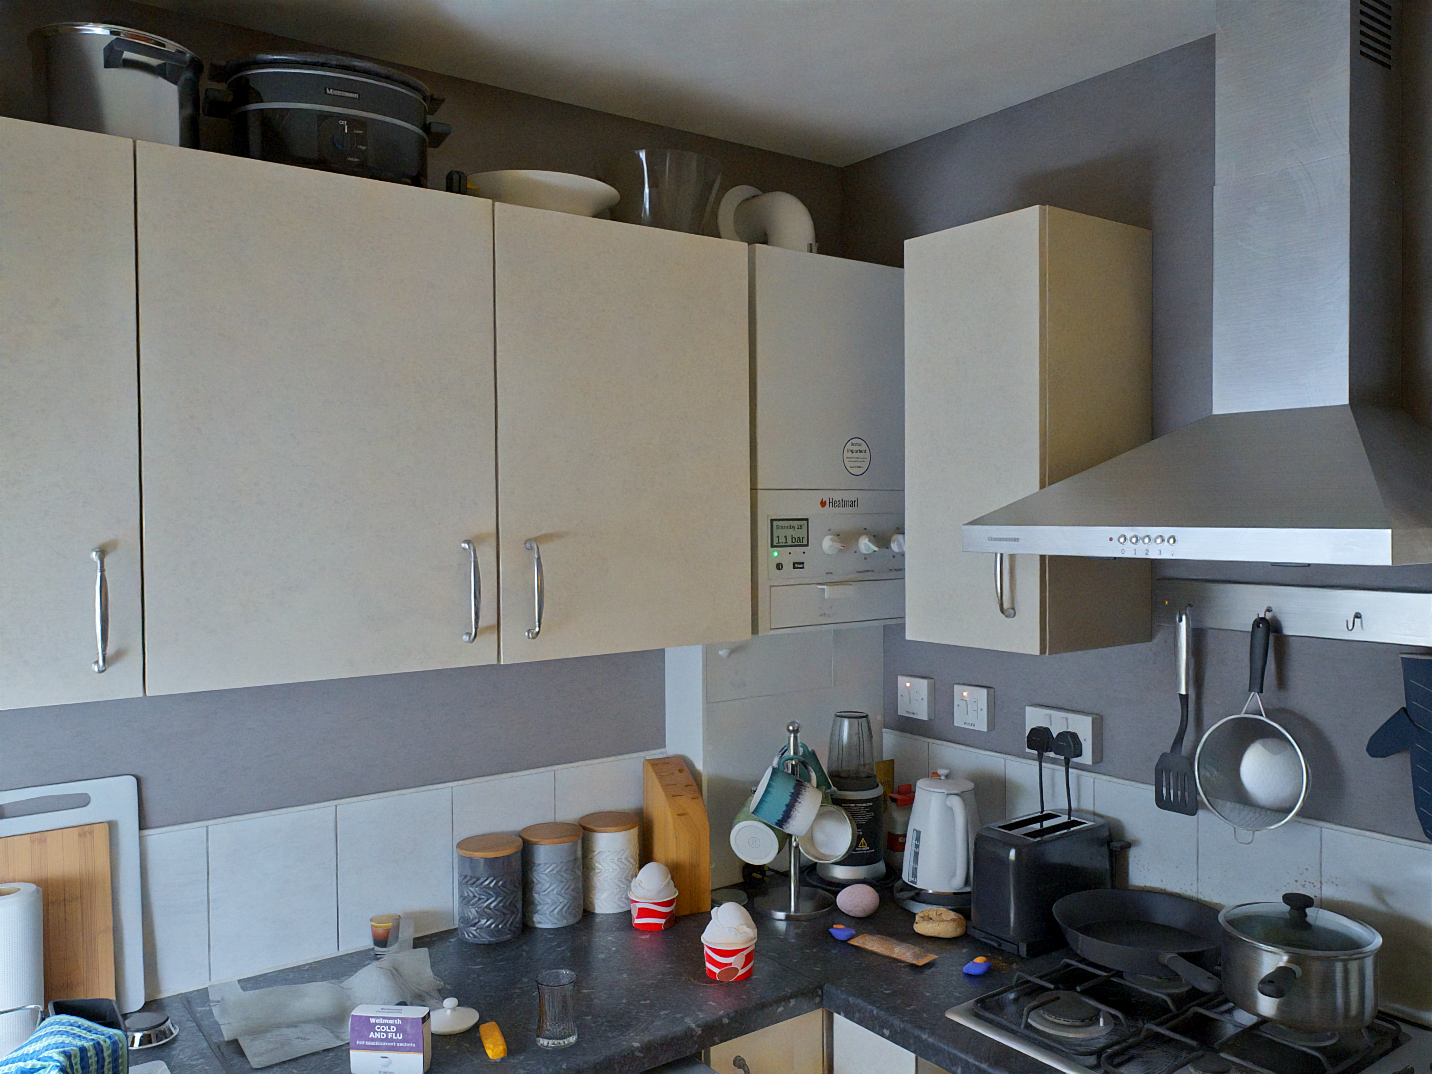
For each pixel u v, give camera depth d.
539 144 2.156
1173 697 1.970
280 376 1.570
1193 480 1.524
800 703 2.392
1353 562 1.243
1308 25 1.604
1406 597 1.650
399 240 1.668
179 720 1.795
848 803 2.263
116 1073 1.356
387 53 1.947
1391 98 1.636
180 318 1.493
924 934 2.000
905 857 2.176
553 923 2.057
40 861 1.653
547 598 1.821
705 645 2.243
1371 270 1.603
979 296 1.902
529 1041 1.619
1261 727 1.829
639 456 1.921
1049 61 2.002
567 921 2.067
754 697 2.319
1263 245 1.660
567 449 1.839
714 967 1.825
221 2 1.748
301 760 1.908
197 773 1.812
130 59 1.500
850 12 1.798
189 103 1.575
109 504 1.447
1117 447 1.932
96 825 1.700
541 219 1.805
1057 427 1.834
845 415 2.227
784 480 2.137
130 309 1.458
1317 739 1.773
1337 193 1.575
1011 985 1.755
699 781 2.251
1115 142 2.041
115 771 1.742
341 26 1.837
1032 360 1.817
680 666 2.297
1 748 1.653
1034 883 1.900
